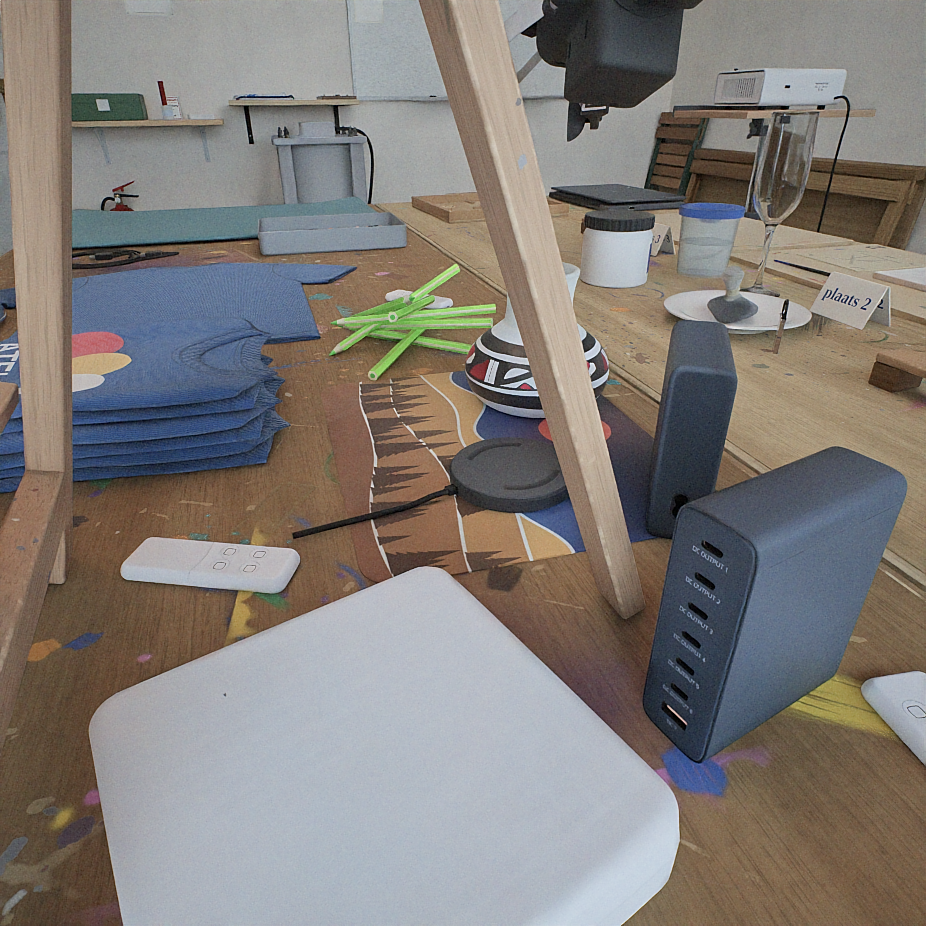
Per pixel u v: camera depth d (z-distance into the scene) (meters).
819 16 2.847
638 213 0.893
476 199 1.686
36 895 0.208
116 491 0.427
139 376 0.456
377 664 0.252
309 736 0.223
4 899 0.207
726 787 0.239
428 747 0.219
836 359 0.637
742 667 0.221
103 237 1.207
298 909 0.175
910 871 0.212
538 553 0.362
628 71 0.291
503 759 0.215
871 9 2.615
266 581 0.331
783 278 0.935
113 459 0.429
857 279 0.736
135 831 0.194
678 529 0.221
